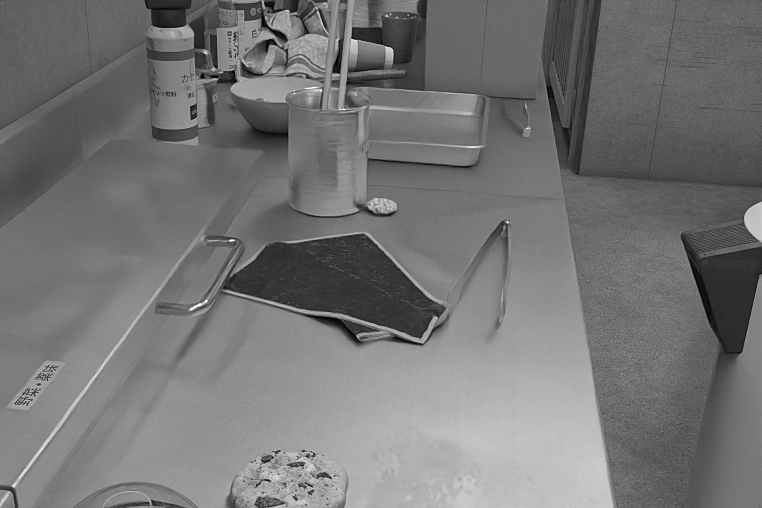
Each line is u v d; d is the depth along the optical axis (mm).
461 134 1545
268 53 1838
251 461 724
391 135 1526
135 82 1536
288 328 942
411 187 1317
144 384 840
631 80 3648
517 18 1702
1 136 1135
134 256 967
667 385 2392
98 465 734
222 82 1791
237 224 1175
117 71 1456
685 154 3741
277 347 907
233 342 913
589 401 842
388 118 1612
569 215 3414
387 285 1031
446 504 708
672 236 3273
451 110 1651
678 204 3556
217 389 837
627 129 3727
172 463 740
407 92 1652
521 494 722
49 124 1240
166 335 920
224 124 1550
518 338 941
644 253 3133
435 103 1652
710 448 1664
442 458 758
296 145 1183
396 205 1238
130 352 833
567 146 4151
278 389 841
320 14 1923
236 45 1779
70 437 717
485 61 1738
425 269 1078
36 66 1243
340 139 1166
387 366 883
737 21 3518
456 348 918
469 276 1065
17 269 930
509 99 1758
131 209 1080
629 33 3579
